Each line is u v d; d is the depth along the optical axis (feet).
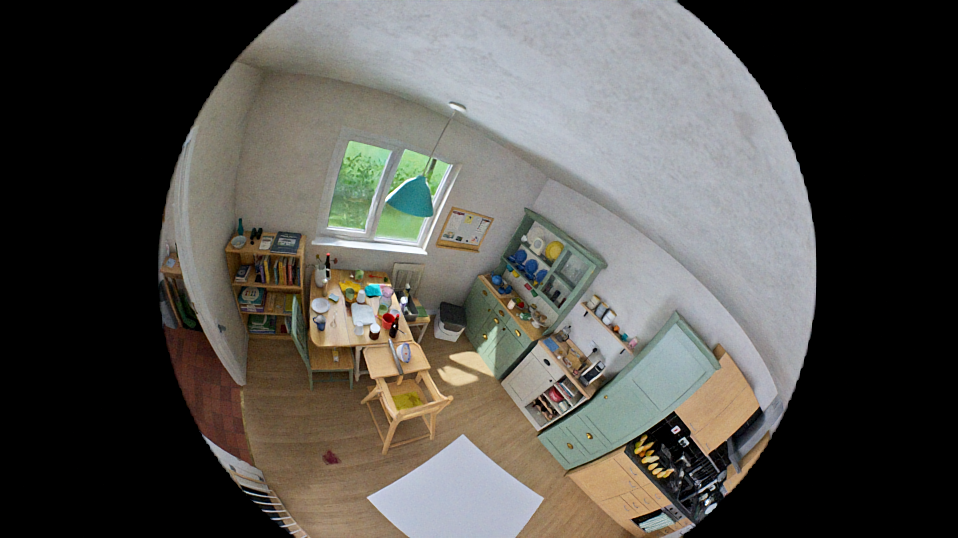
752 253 0.856
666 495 1.896
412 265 7.517
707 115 0.418
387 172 5.411
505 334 8.213
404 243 7.276
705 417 2.691
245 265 3.220
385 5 0.426
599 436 4.746
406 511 1.596
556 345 7.132
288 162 3.155
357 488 2.529
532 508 2.249
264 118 1.921
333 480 2.332
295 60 1.046
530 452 5.767
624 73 0.633
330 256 5.516
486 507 2.133
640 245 5.998
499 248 9.899
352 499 2.142
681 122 0.657
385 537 1.479
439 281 9.057
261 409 2.427
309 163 3.589
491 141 6.248
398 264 7.130
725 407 2.231
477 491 2.427
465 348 9.261
